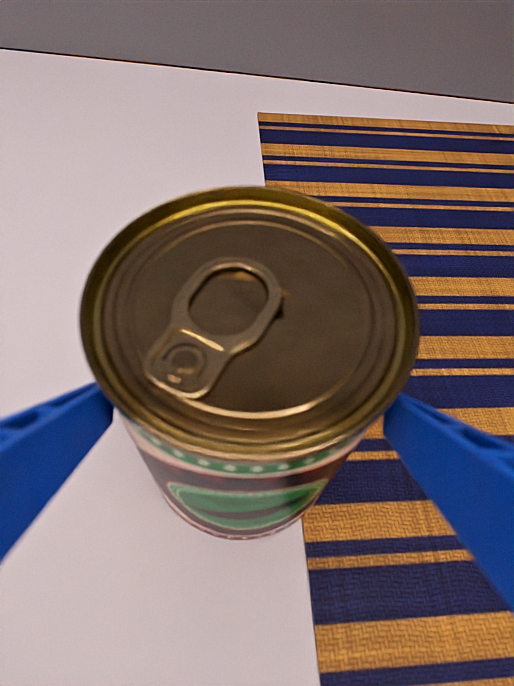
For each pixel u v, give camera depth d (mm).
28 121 296
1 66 330
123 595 153
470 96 362
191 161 287
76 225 247
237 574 159
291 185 279
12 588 151
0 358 198
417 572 163
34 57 341
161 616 150
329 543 166
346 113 334
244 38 332
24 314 212
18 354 200
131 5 317
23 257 231
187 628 149
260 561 162
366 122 326
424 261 251
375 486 179
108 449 180
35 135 288
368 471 182
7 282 222
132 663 143
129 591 154
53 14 324
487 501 61
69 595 151
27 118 297
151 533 164
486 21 316
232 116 319
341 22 321
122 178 272
